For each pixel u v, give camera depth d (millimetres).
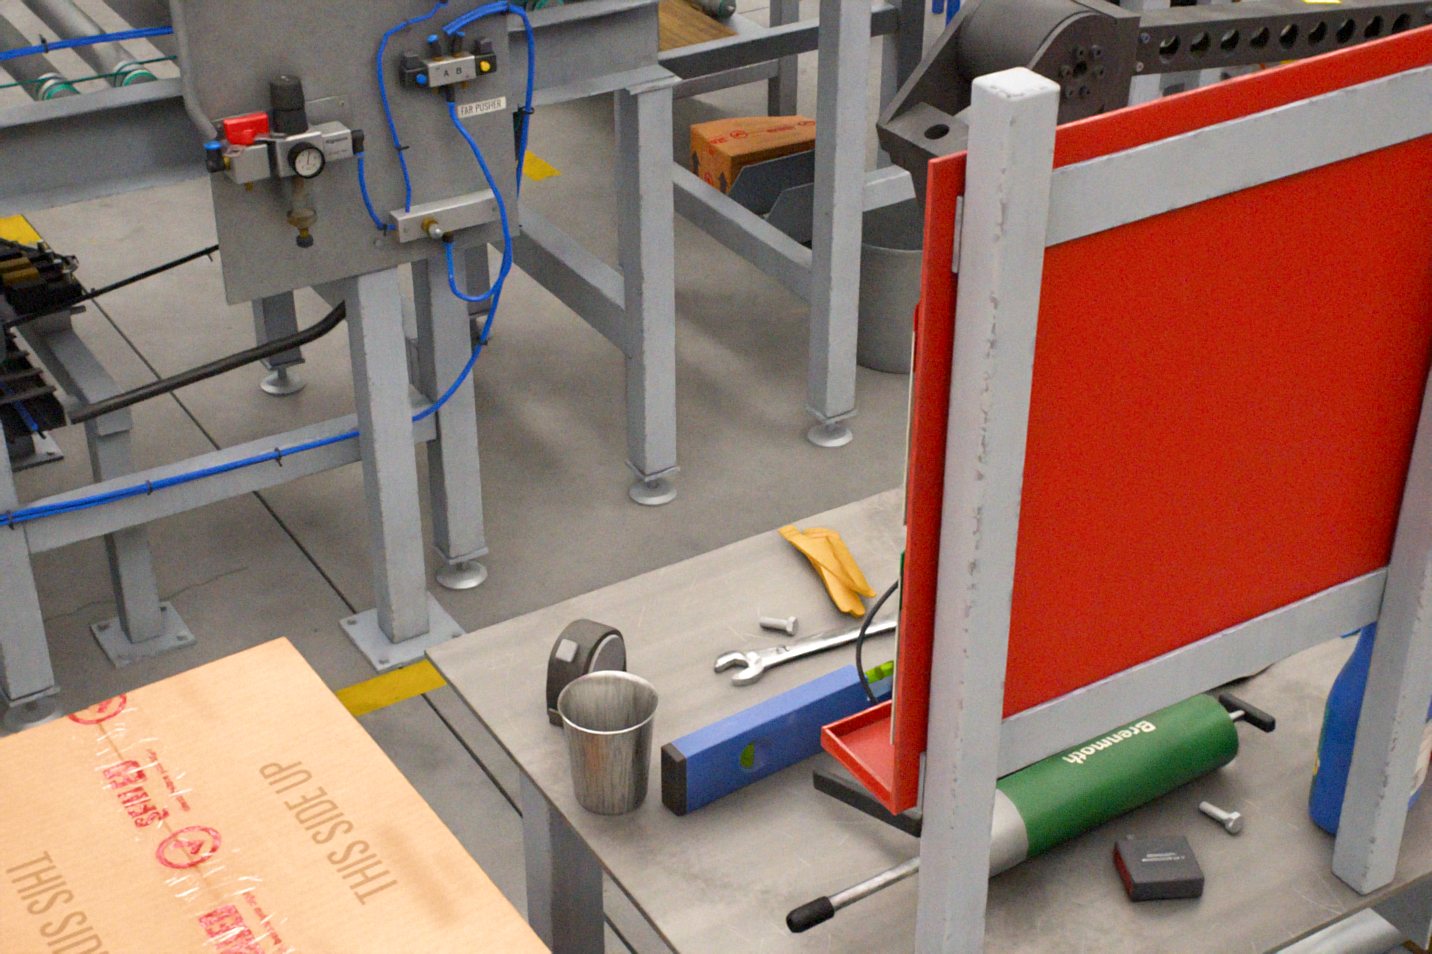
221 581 3291
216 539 3394
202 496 2961
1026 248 1002
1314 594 1322
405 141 2756
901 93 1318
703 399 3788
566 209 4497
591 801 1518
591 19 3072
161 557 3350
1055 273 1071
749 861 1480
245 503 3487
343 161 2721
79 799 1357
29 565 2858
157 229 4399
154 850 1317
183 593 3264
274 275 2742
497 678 1661
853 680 1573
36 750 1397
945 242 1020
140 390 2855
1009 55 1280
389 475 2988
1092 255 1079
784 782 1553
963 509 1079
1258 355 1188
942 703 1150
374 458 2968
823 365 3563
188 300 4121
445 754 2926
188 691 1447
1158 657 1265
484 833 2785
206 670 1466
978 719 1146
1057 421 1123
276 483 3016
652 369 3349
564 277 3501
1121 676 1249
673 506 3478
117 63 2797
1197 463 1203
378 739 2955
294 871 1292
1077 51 1268
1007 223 988
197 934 1250
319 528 3421
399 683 3064
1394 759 1395
